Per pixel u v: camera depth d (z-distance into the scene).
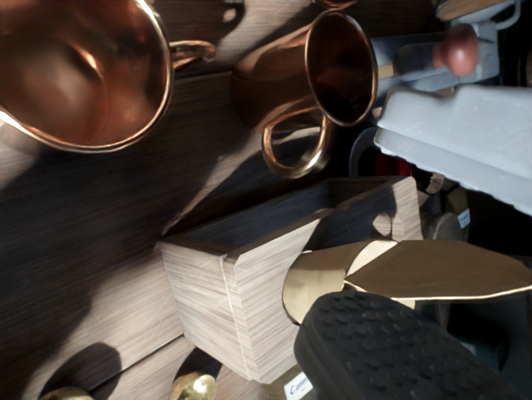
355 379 0.063
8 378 0.232
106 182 0.267
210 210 0.325
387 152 0.065
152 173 0.289
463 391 0.069
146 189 0.287
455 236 0.542
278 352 0.241
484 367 0.078
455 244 0.203
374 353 0.072
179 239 0.282
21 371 0.236
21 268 0.234
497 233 1.439
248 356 0.233
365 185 0.374
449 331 1.607
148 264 0.290
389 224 0.365
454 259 0.185
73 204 0.253
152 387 0.295
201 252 0.241
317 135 0.411
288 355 0.247
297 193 0.377
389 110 0.062
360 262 0.256
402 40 0.434
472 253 0.188
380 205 0.312
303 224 0.256
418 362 0.073
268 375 0.236
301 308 0.223
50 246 0.245
